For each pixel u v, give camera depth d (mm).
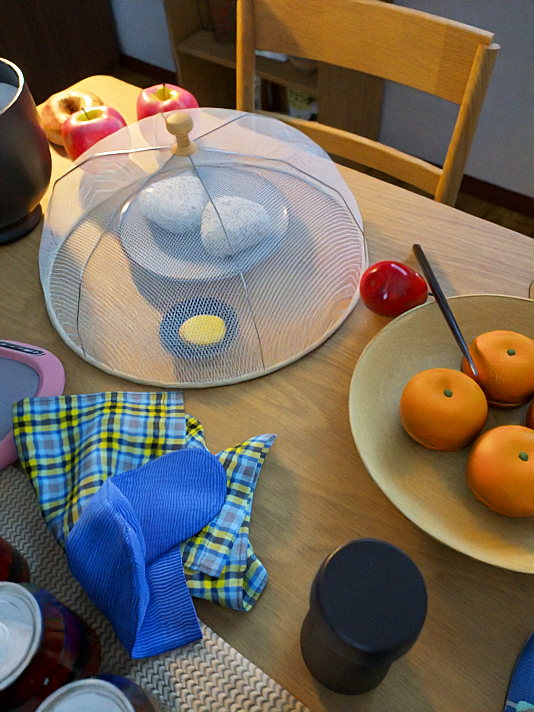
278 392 491
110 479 423
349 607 267
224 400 490
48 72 2018
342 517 421
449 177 804
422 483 426
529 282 549
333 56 847
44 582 403
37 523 430
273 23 857
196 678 361
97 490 415
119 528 374
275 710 347
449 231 600
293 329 485
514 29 1339
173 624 376
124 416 465
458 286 552
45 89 2040
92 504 388
